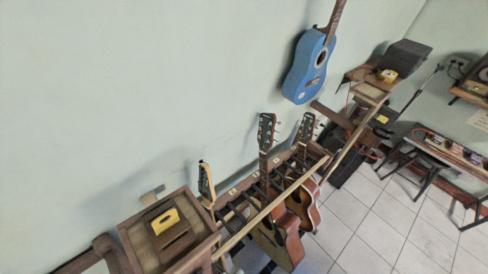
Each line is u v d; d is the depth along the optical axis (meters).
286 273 1.329
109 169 0.508
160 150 0.590
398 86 1.930
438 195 1.946
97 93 0.386
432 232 1.662
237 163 1.003
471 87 1.428
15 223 0.429
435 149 1.632
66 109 0.367
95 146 0.447
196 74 0.515
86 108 0.388
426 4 1.577
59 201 0.467
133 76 0.412
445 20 1.535
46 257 0.540
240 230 0.785
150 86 0.450
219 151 0.818
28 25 0.277
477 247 1.616
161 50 0.419
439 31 1.581
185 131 0.613
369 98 0.878
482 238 1.677
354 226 1.619
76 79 0.350
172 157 0.644
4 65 0.284
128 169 0.550
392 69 1.324
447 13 1.513
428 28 1.621
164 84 0.471
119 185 0.563
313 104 1.179
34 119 0.344
